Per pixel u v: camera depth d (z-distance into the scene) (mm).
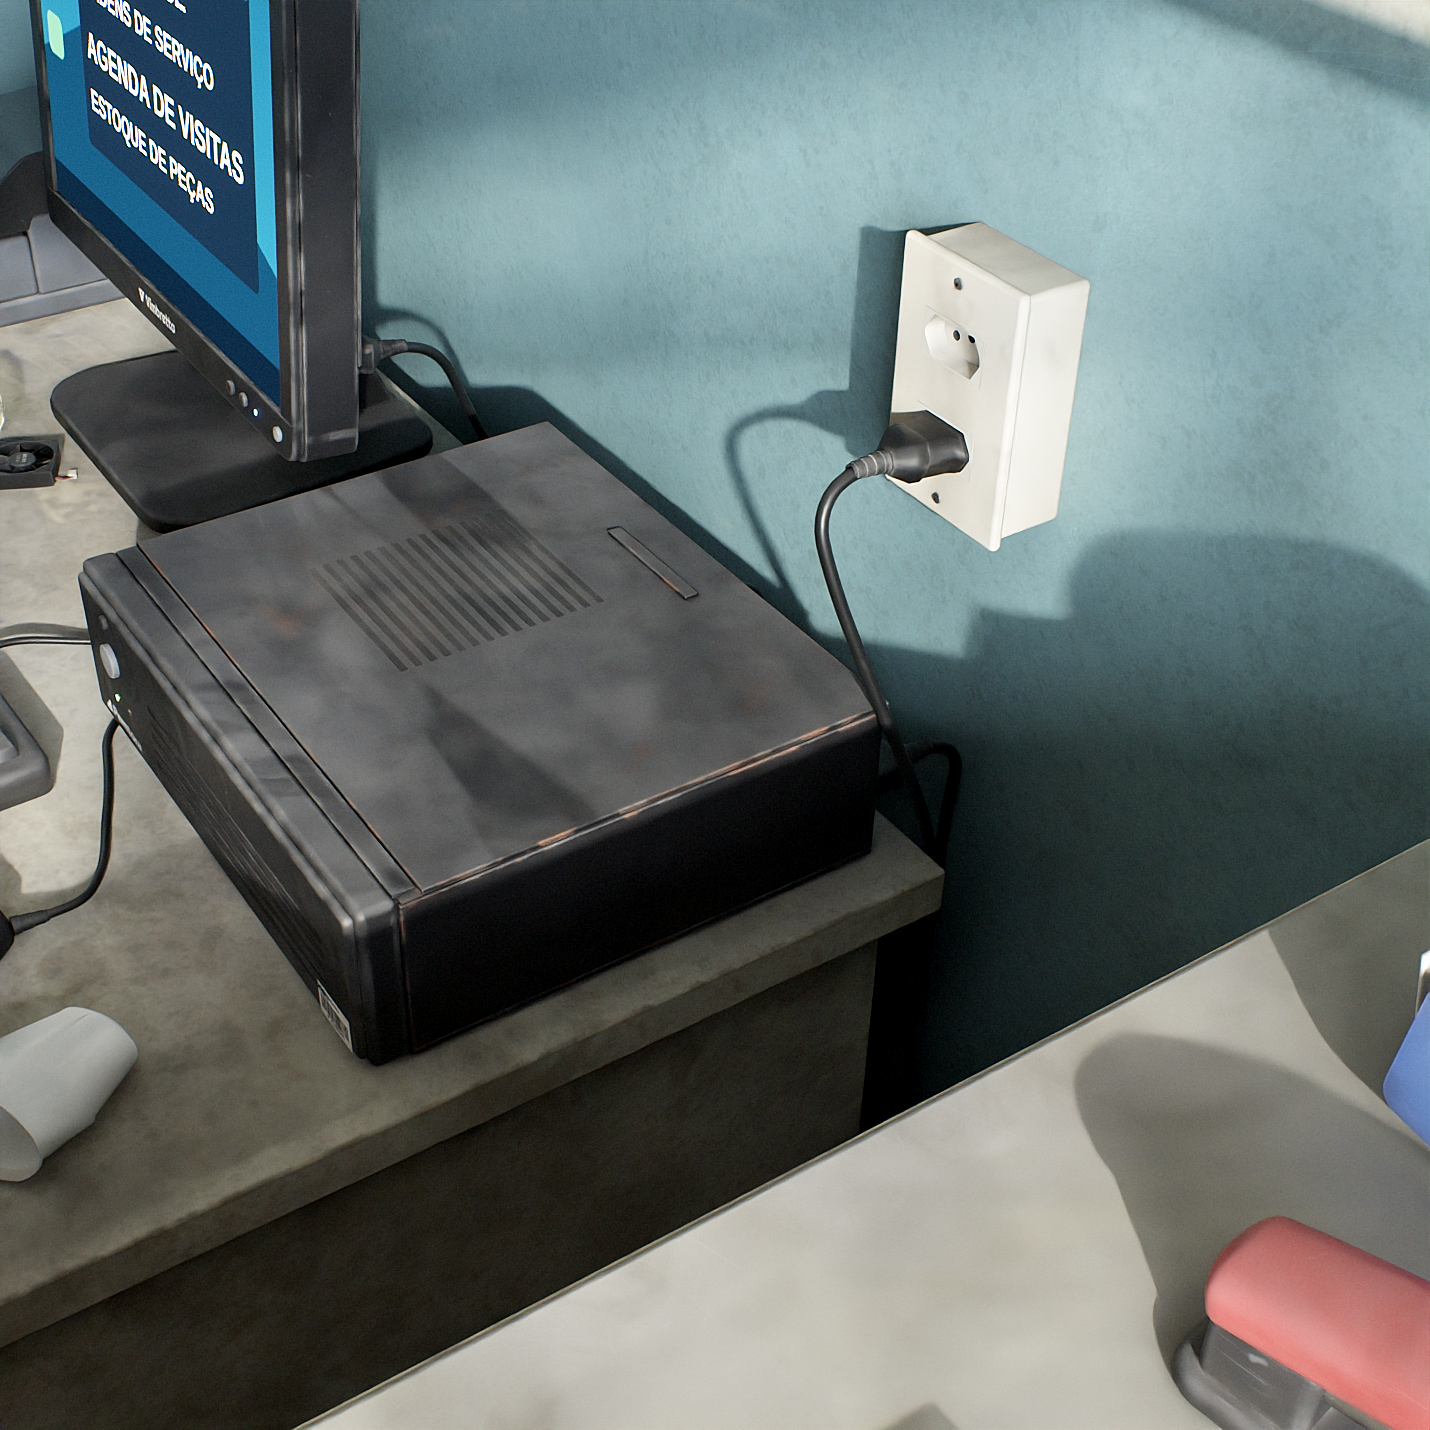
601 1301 511
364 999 811
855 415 983
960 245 838
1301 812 812
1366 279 698
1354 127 682
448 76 1228
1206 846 868
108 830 951
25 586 1118
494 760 860
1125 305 802
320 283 1019
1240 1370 477
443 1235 908
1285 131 707
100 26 1146
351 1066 841
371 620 941
